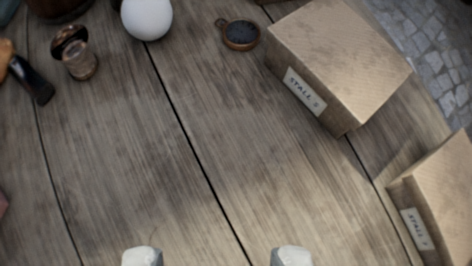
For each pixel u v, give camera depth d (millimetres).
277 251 102
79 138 331
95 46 370
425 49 1442
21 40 364
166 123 347
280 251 101
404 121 382
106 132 337
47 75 351
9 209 291
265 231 321
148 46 377
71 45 332
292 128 361
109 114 344
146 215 314
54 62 357
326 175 347
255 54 387
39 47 362
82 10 374
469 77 1439
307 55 311
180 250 306
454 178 287
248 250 314
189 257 305
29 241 284
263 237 319
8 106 331
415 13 1527
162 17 336
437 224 270
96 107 344
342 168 352
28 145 320
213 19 399
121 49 372
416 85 404
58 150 323
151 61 403
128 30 345
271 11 413
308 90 341
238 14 406
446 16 1585
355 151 362
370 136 369
